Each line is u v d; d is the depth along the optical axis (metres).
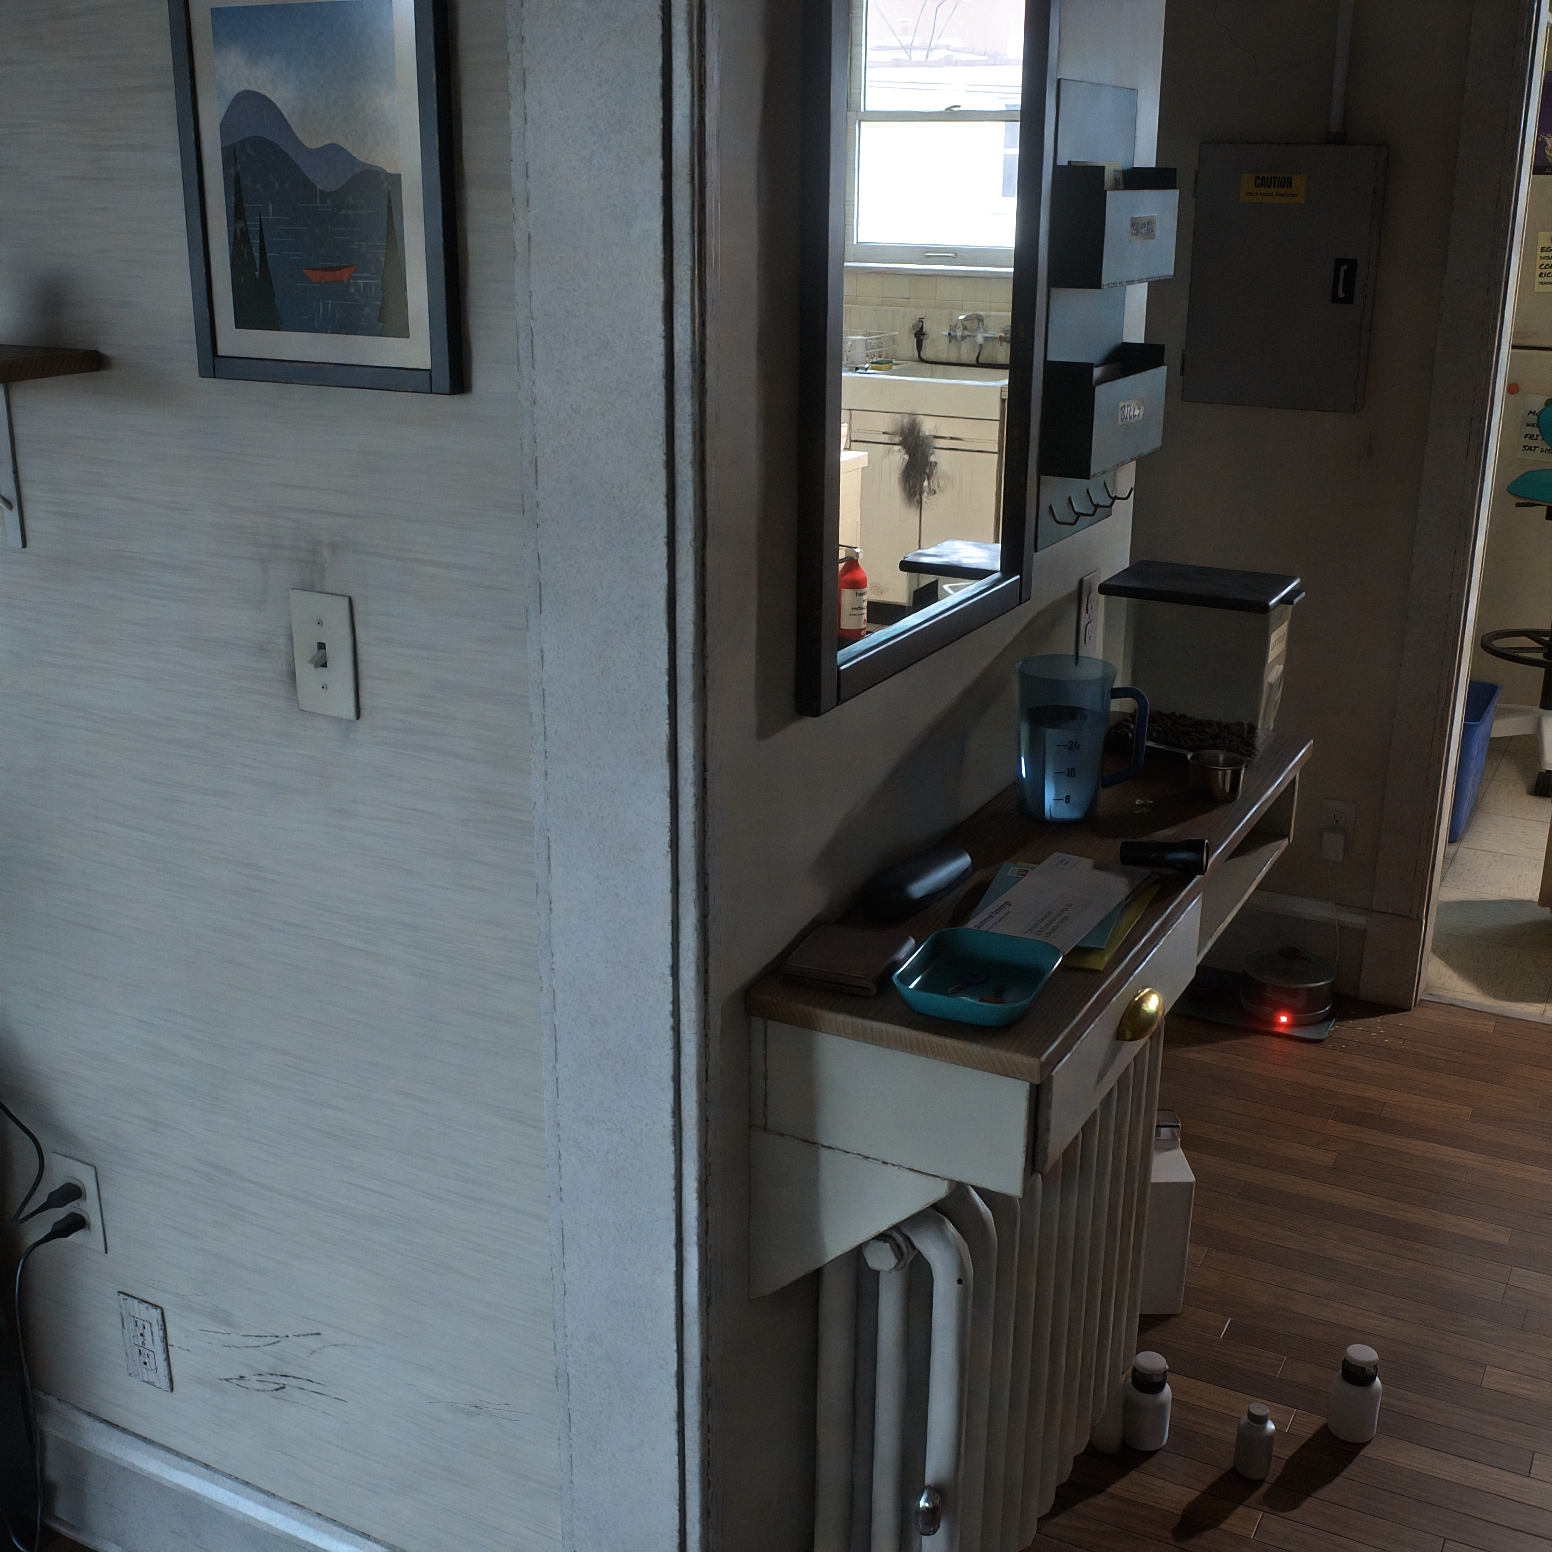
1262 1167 3.136
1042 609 2.181
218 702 1.742
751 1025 1.640
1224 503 3.641
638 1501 1.694
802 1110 1.640
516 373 1.478
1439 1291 2.786
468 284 1.476
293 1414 1.997
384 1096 1.786
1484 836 4.715
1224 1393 2.551
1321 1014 3.659
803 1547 1.967
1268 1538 2.276
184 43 1.517
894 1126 1.598
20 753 1.900
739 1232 1.694
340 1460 1.981
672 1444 1.652
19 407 1.758
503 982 1.670
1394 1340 2.668
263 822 1.758
